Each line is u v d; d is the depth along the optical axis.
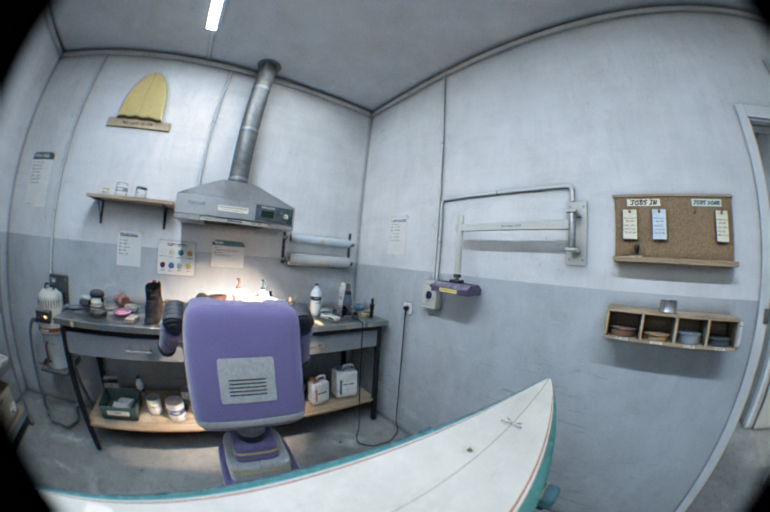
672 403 0.579
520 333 1.232
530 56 1.202
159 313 1.035
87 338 0.648
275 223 1.592
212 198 1.310
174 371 1.386
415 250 1.879
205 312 0.651
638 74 0.729
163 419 0.984
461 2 1.035
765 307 0.273
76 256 0.858
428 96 1.884
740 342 0.369
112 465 0.488
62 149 0.644
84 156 0.827
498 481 0.449
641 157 0.796
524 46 1.225
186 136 1.412
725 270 0.483
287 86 1.893
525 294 1.236
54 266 0.693
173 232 1.425
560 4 0.844
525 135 1.267
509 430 0.652
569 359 1.015
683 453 0.434
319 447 1.469
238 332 0.701
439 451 0.585
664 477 0.455
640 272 0.809
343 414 1.958
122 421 0.744
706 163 0.538
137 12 0.562
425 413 1.662
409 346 1.847
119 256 1.132
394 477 0.477
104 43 0.598
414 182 1.940
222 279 1.687
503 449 0.569
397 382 1.914
